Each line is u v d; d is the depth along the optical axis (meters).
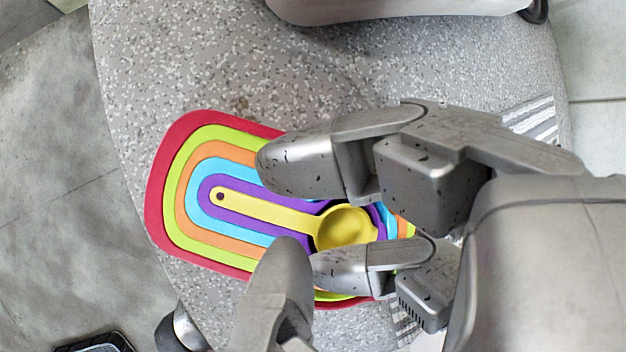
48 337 0.851
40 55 0.735
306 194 0.087
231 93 0.167
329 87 0.182
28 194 0.791
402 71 0.195
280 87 0.174
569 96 0.272
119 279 0.951
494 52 0.221
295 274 0.077
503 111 0.230
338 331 0.208
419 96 0.201
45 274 0.840
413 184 0.058
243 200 0.121
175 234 0.115
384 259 0.101
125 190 0.929
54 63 0.765
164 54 0.152
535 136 0.248
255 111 0.172
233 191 0.120
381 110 0.078
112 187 0.913
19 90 0.723
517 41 0.231
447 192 0.052
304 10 0.133
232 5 0.158
